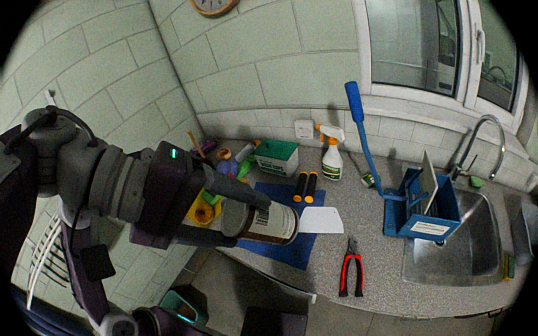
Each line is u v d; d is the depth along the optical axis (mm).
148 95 755
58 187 66
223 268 1317
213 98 894
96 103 503
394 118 493
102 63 455
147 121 792
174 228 149
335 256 411
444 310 153
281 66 590
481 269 169
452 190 287
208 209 624
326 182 619
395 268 320
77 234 164
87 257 56
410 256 321
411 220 314
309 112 679
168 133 934
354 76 481
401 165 561
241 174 759
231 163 707
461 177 391
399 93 500
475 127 239
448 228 249
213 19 523
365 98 568
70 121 77
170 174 118
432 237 302
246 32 530
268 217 227
